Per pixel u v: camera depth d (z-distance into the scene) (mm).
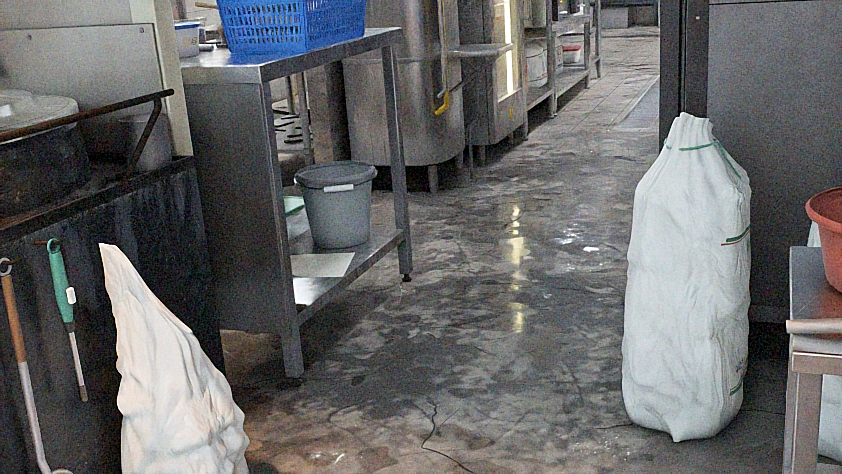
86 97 2172
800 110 2139
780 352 2418
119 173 1976
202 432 1768
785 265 2261
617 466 1952
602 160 4655
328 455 2078
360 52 2628
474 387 2349
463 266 3250
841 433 1856
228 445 1829
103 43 2107
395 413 2245
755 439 2016
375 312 2890
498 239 3520
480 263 3268
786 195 2209
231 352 2670
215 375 1842
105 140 2191
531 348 2551
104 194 1830
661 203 1908
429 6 3993
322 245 2926
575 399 2250
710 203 1865
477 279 3112
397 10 3981
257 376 2503
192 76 2194
